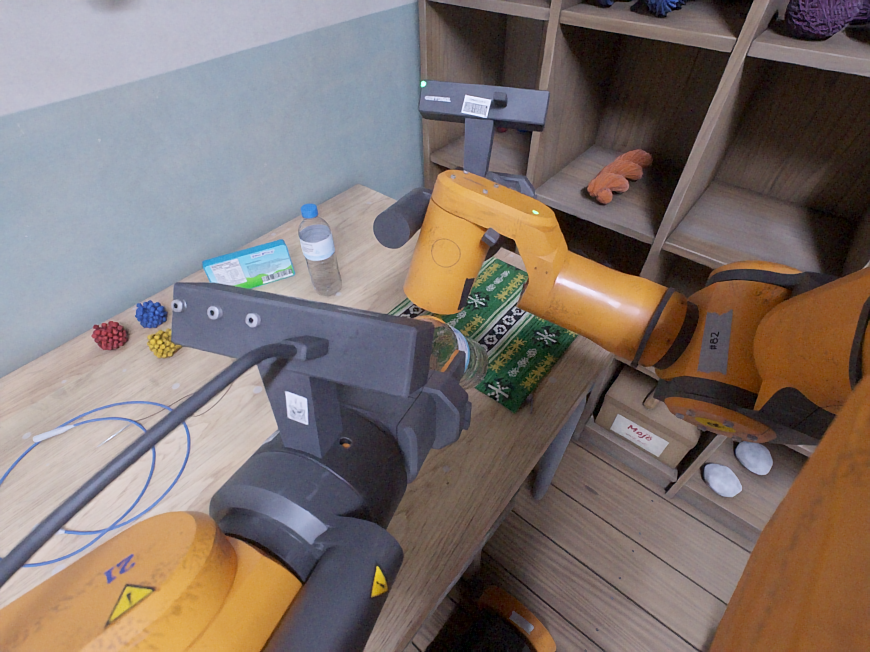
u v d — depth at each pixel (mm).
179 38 703
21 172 632
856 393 94
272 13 794
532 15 842
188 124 771
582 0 849
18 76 586
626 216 995
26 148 624
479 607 1128
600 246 1422
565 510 1368
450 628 1163
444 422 314
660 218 988
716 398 326
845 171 939
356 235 989
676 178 1108
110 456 629
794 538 89
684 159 1122
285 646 161
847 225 963
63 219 695
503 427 655
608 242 1395
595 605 1195
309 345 174
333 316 186
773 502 1278
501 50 1245
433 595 508
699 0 848
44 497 590
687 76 1020
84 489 124
